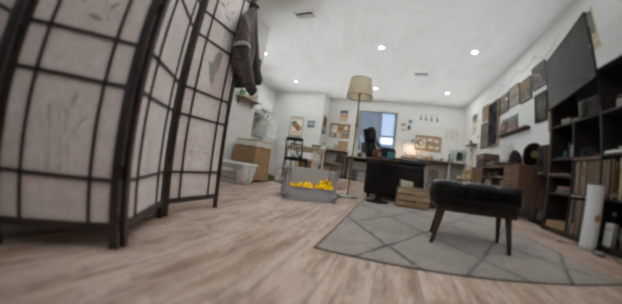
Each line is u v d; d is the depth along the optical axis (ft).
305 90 24.327
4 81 1.270
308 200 7.658
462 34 9.955
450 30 9.917
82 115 1.881
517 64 10.429
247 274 2.335
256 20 5.363
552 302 1.767
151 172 3.028
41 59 1.522
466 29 9.472
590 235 3.417
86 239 2.088
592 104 5.009
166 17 2.528
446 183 4.115
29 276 1.131
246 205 5.694
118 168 2.145
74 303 1.132
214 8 4.106
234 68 4.813
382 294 2.223
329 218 5.566
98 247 2.023
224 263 2.485
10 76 1.307
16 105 1.399
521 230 5.608
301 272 2.584
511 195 3.454
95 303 1.233
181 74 3.614
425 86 17.884
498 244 4.140
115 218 2.123
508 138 11.480
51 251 1.586
